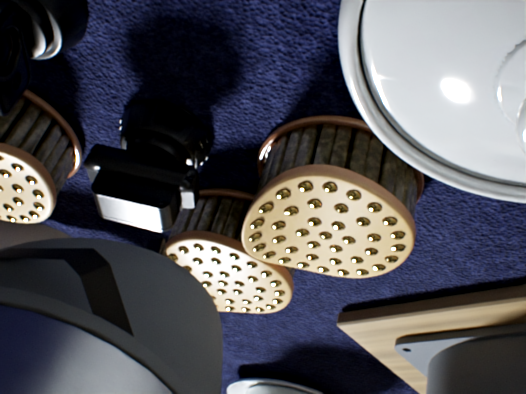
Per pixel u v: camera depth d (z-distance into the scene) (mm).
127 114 266
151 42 235
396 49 121
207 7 215
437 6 109
